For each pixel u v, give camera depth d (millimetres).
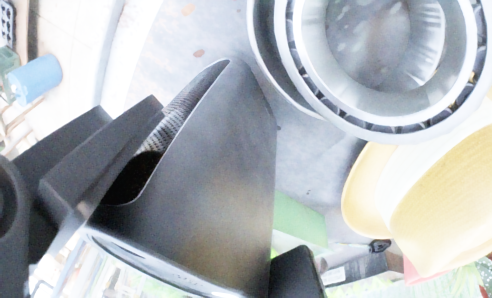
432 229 98
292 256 81
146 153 51
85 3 699
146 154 50
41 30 777
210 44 128
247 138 90
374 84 127
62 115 1299
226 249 51
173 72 145
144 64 142
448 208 88
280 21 81
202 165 55
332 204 226
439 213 95
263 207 84
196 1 108
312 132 164
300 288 66
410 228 125
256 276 61
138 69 145
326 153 176
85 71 1000
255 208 77
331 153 176
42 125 1451
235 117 84
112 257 51
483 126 78
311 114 121
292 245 215
